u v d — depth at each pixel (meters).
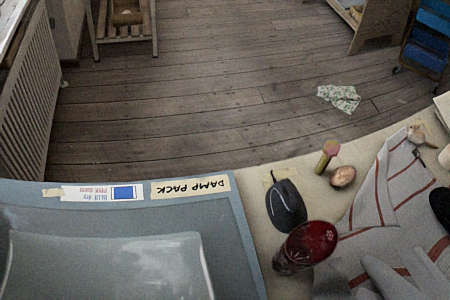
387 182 0.417
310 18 2.585
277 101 1.812
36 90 1.331
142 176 1.395
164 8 2.742
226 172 0.480
